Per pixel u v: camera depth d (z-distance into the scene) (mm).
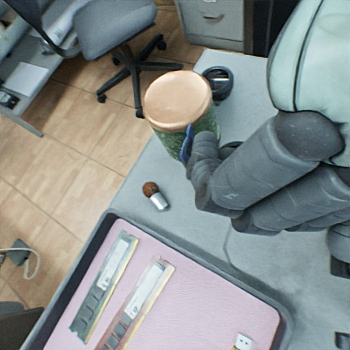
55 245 1226
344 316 218
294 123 64
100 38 1019
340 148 64
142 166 344
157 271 271
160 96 260
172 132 249
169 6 1661
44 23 1663
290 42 61
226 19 1136
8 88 1509
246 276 253
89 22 1078
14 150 1607
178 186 315
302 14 60
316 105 59
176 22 1576
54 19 1641
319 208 88
